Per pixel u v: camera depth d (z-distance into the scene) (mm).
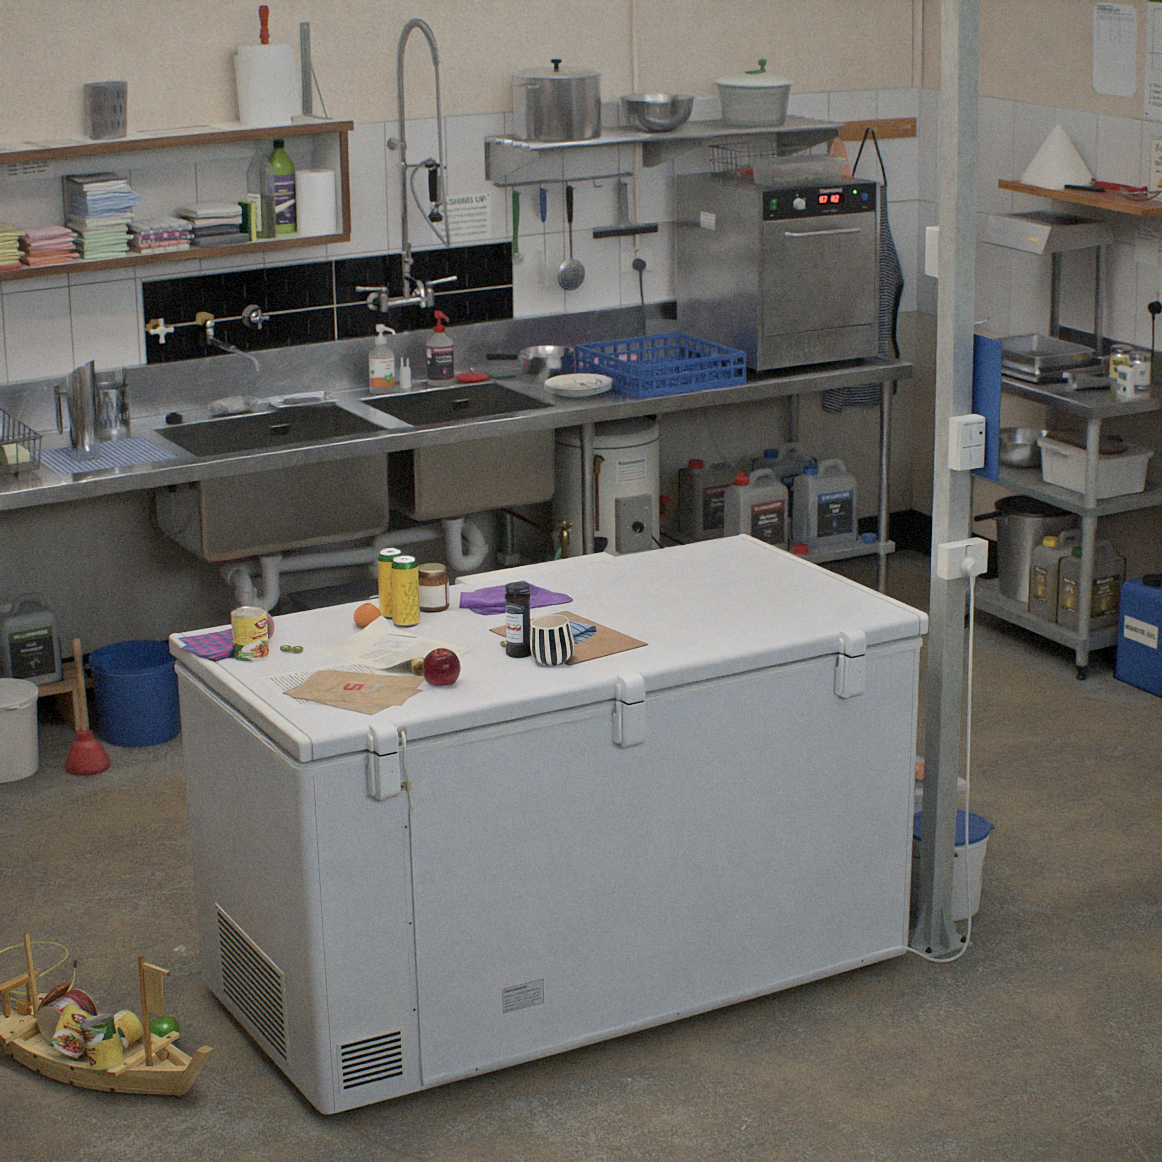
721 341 7635
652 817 4972
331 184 6993
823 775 5173
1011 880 5906
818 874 5242
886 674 5186
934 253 5103
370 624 5130
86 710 6696
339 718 4614
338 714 4636
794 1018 5226
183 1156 4675
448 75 7335
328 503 6835
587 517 7230
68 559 7139
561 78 7166
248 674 4870
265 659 4958
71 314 6932
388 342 7429
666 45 7688
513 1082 4969
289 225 7067
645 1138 4736
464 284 7552
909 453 8632
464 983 4848
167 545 7290
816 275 7486
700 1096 4898
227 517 6689
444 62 7316
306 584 7564
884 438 7716
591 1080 4973
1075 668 7335
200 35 6901
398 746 4568
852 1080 4946
